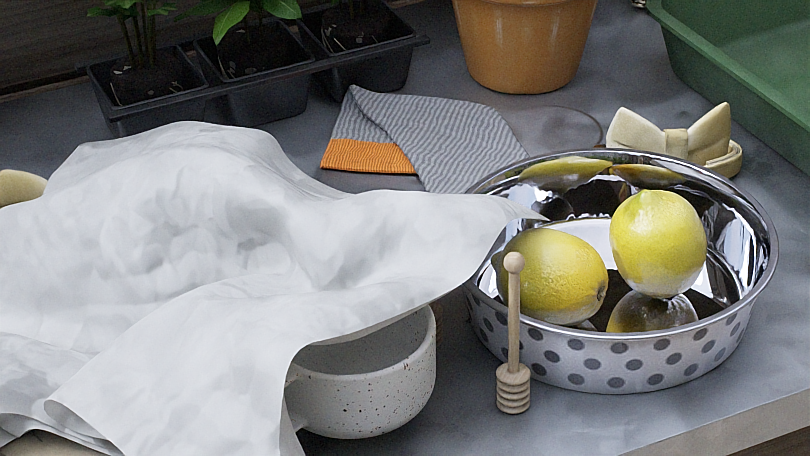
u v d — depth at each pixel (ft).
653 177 3.826
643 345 3.326
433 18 4.769
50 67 4.538
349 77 4.344
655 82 4.445
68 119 4.374
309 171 4.141
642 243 3.502
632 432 3.337
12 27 4.433
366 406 3.206
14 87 5.164
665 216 3.505
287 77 4.215
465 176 4.072
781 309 3.644
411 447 3.320
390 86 4.425
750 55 4.521
